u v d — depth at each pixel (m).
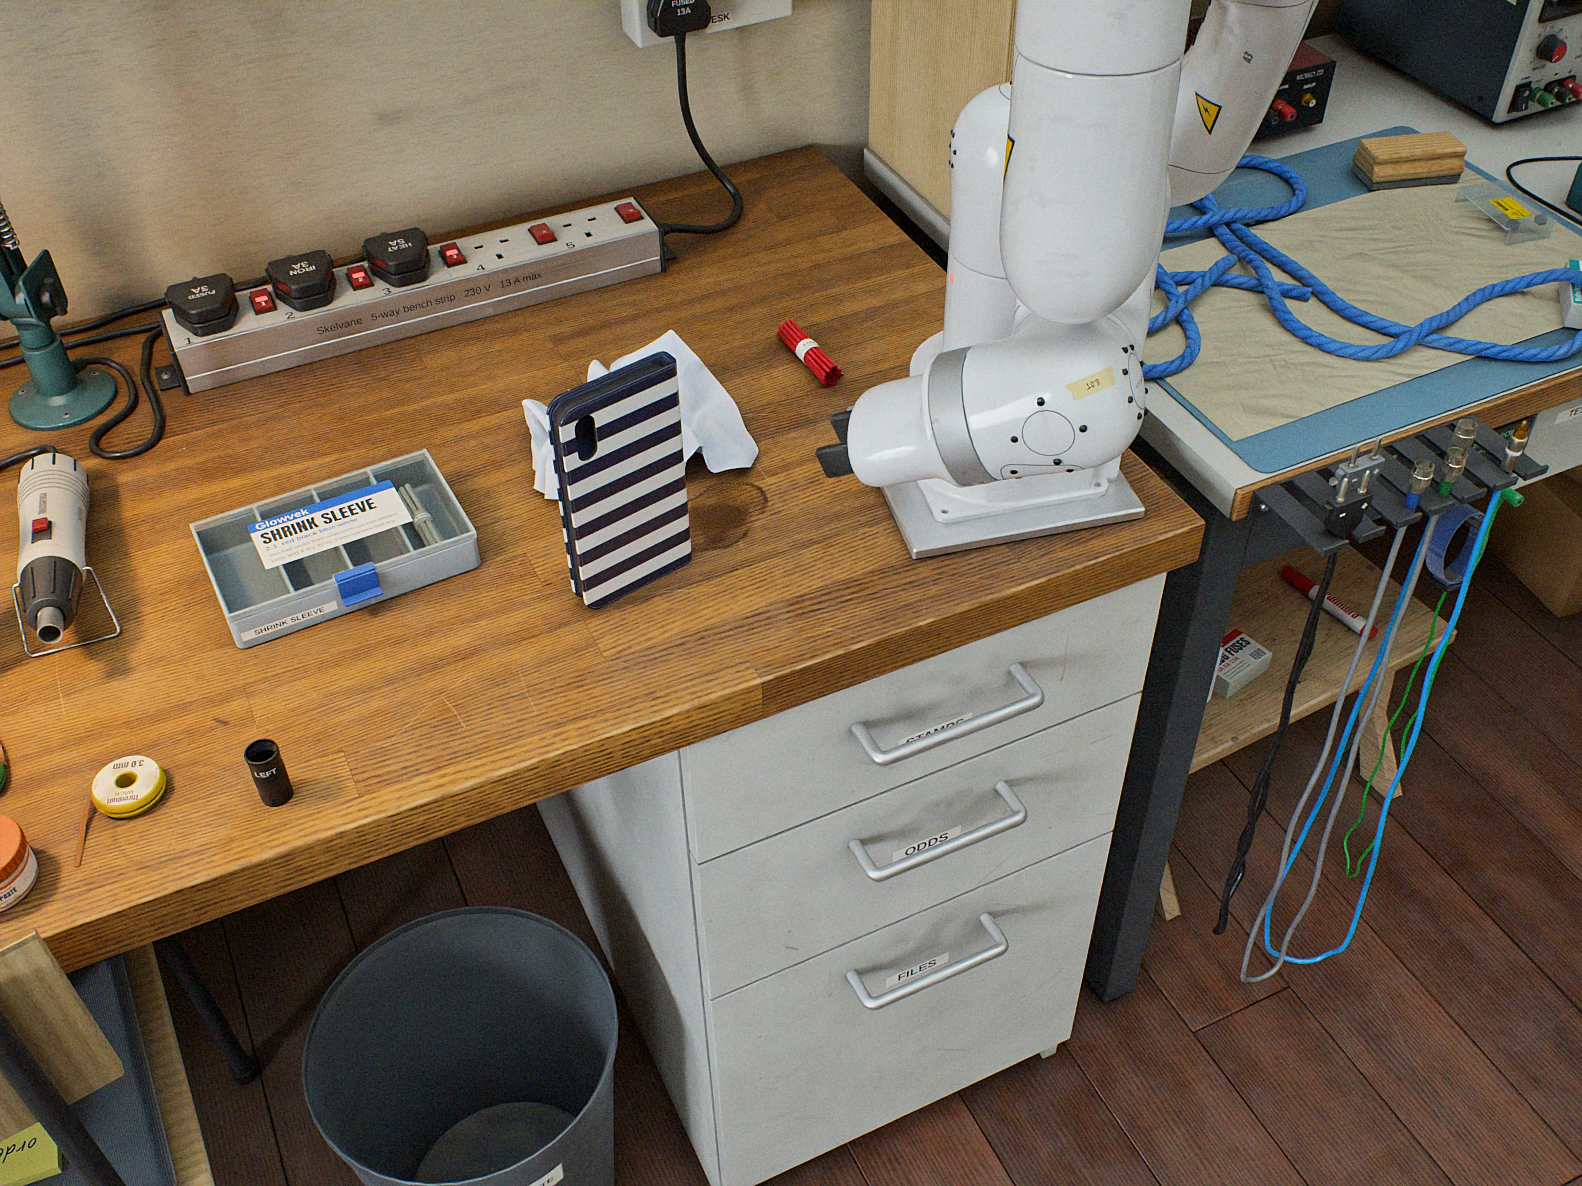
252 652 1.004
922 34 1.332
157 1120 1.065
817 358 1.210
